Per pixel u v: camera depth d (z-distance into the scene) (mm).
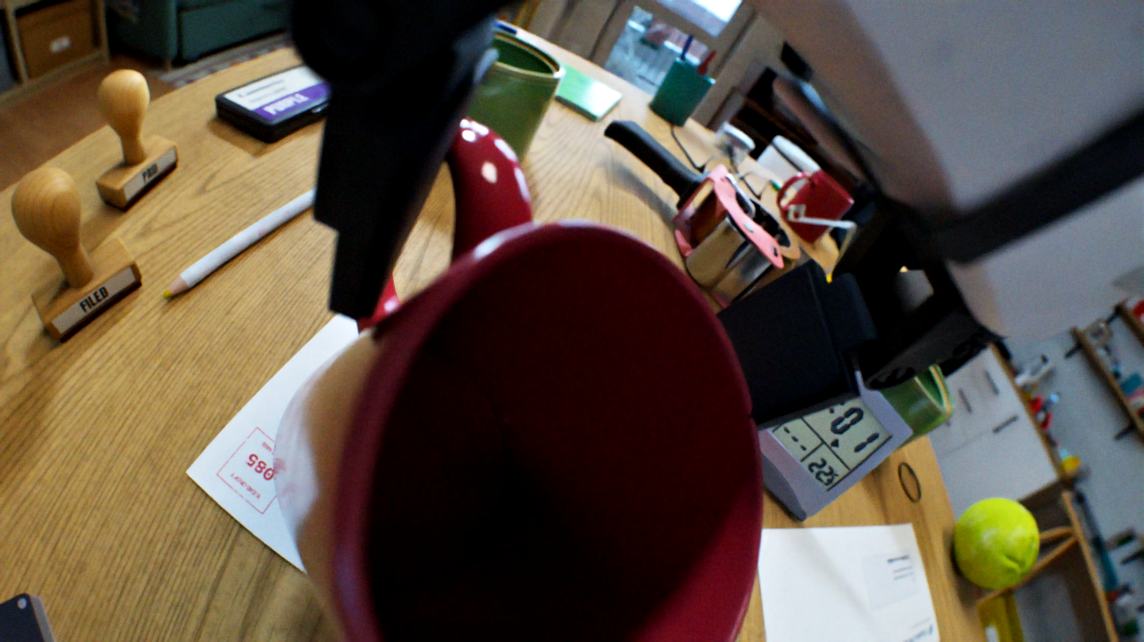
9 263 76
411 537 105
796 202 574
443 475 119
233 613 76
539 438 124
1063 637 726
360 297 51
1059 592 883
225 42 1317
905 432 176
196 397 111
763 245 293
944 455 1667
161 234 137
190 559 79
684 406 88
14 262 79
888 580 199
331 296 51
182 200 154
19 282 78
